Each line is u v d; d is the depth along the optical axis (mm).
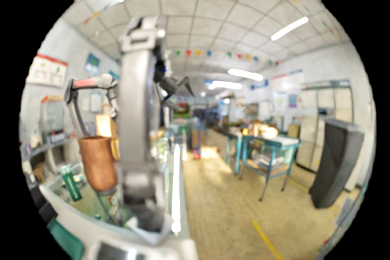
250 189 1497
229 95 5939
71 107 274
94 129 2015
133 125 144
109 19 787
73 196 133
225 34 1858
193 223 944
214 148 3249
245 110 4643
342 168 381
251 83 4444
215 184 1728
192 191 1548
